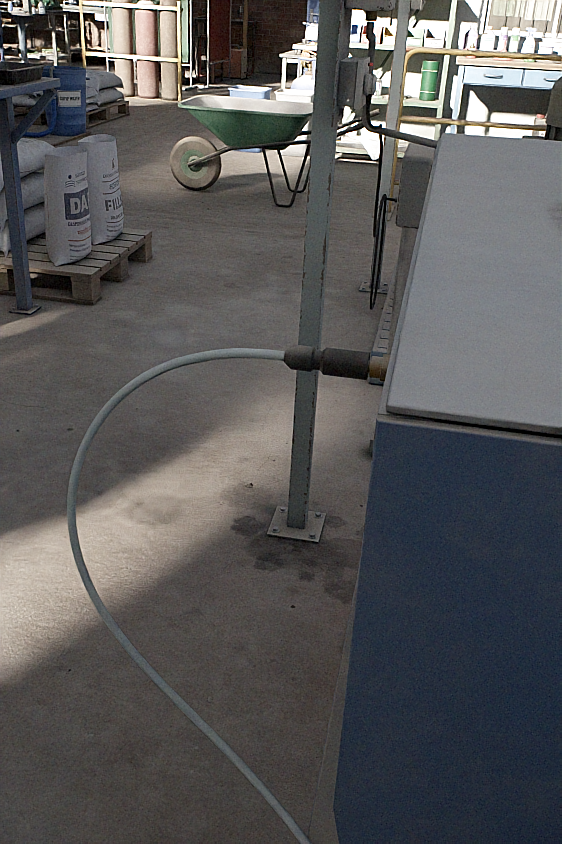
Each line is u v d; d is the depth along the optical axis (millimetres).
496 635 477
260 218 5297
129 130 8148
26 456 2524
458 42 7031
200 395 2959
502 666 486
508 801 532
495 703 499
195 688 1724
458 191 916
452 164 1064
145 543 2160
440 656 492
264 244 4761
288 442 2681
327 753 831
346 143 7152
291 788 1521
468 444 427
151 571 2058
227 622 1906
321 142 1784
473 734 514
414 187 2132
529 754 512
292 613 1944
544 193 927
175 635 1860
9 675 1733
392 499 451
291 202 5576
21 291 3565
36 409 2801
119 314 3642
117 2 9945
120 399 699
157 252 4513
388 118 3755
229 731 1629
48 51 12781
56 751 1570
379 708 520
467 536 452
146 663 804
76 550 760
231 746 1597
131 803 1479
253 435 2712
